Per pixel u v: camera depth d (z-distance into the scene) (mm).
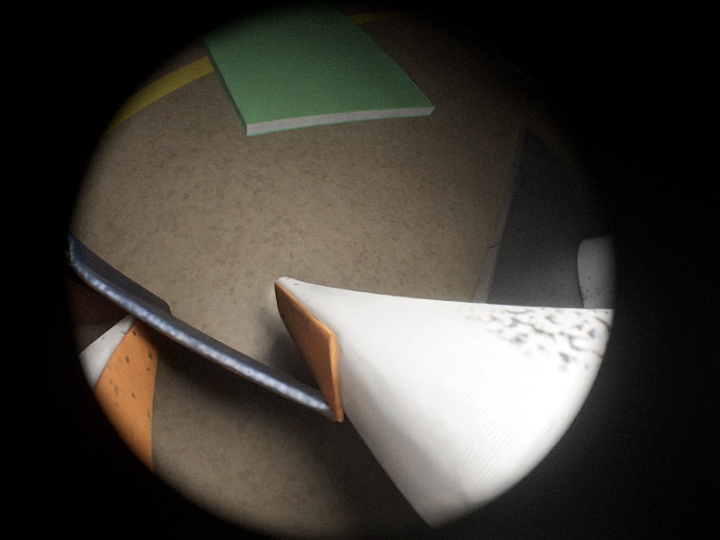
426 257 151
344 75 177
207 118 138
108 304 71
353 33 212
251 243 120
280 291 61
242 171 132
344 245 136
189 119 134
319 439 100
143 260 102
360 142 169
